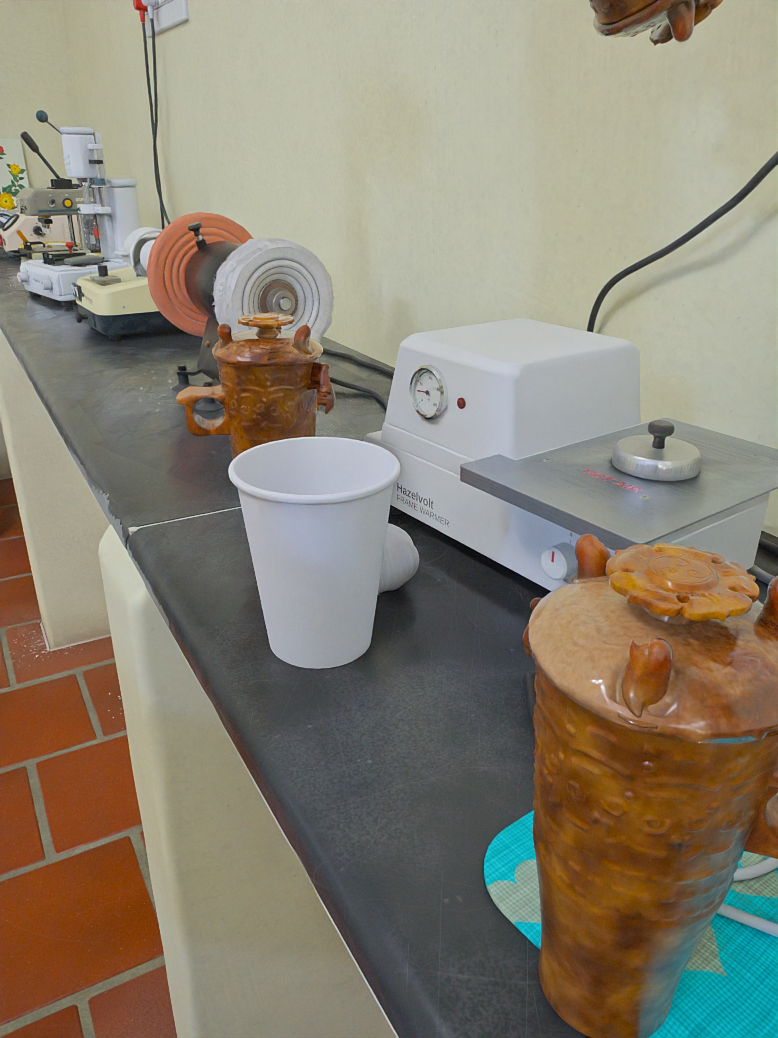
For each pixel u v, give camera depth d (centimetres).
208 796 65.2
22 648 186.4
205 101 148.2
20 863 130.2
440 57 83.6
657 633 19.7
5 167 246.5
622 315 68.5
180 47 154.4
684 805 19.4
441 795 35.1
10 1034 105.0
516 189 77.2
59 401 89.8
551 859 23.0
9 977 112.2
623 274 65.1
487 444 50.1
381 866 31.6
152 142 184.5
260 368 50.4
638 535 38.4
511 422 48.2
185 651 47.7
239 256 77.7
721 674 18.5
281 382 51.1
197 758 63.2
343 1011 85.9
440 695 41.6
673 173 61.1
